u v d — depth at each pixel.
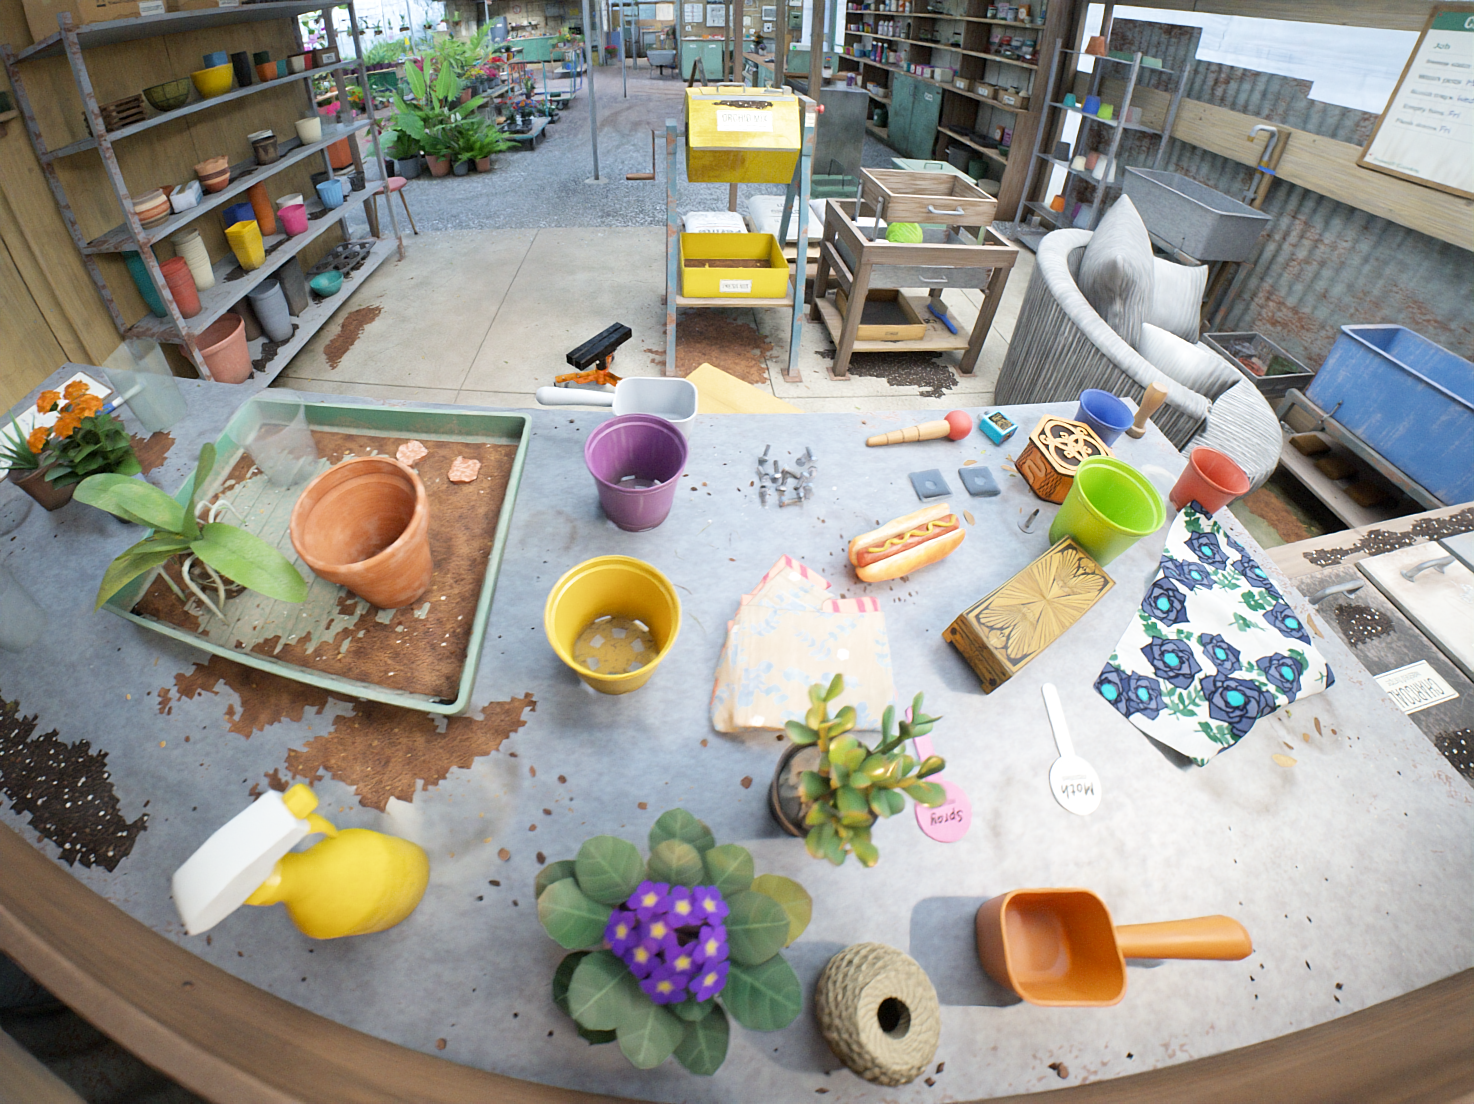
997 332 2.207
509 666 0.452
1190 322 1.319
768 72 4.669
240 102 2.334
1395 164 0.847
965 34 3.621
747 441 0.704
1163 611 0.360
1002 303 2.425
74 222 1.404
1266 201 1.441
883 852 0.265
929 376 1.993
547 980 0.214
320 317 2.489
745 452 0.687
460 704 0.378
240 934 0.217
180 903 0.126
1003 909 0.184
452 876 0.279
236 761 0.340
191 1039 0.115
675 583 0.526
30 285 1.285
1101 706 0.309
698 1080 0.156
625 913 0.199
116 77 1.570
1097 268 1.185
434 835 0.308
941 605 0.450
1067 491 0.509
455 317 2.675
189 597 0.488
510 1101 0.136
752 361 2.200
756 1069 0.157
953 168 2.772
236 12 1.745
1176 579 0.370
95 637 0.423
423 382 2.217
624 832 0.311
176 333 1.632
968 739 0.326
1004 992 0.161
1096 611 0.390
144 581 0.494
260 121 2.508
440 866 0.285
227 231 1.988
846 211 2.144
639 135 5.963
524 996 0.205
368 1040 0.167
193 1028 0.123
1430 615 0.267
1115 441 0.585
